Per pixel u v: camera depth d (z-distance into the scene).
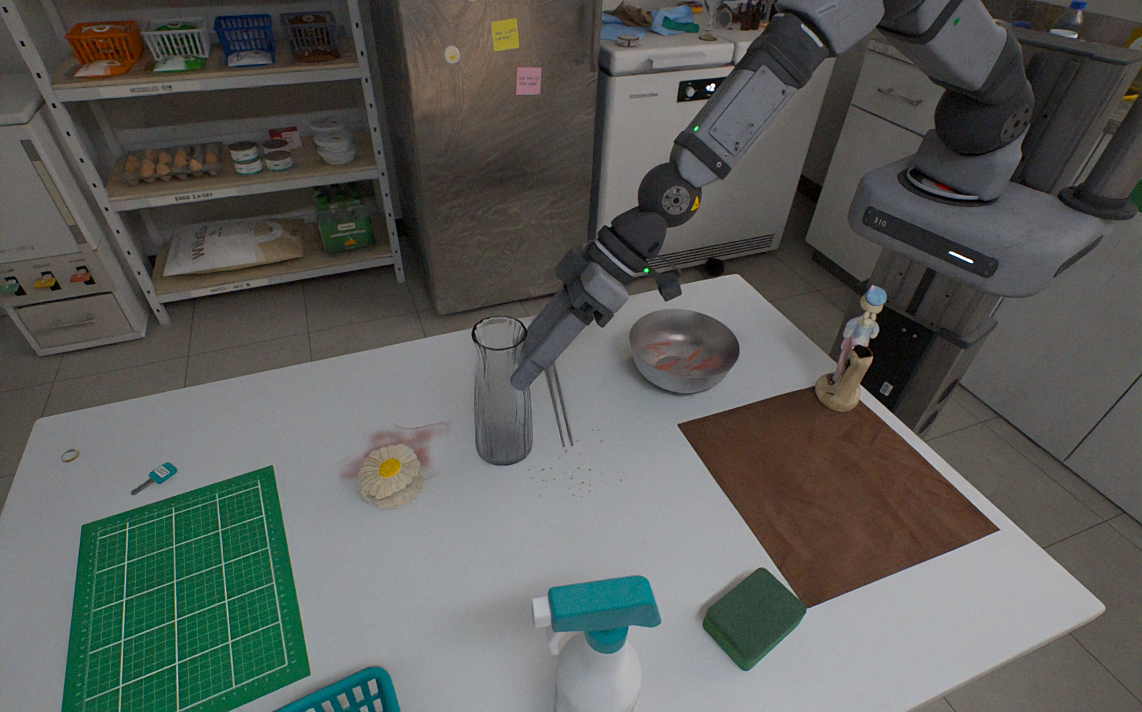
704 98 2.083
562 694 0.512
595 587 0.438
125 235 1.985
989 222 0.779
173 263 2.177
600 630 0.457
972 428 1.923
